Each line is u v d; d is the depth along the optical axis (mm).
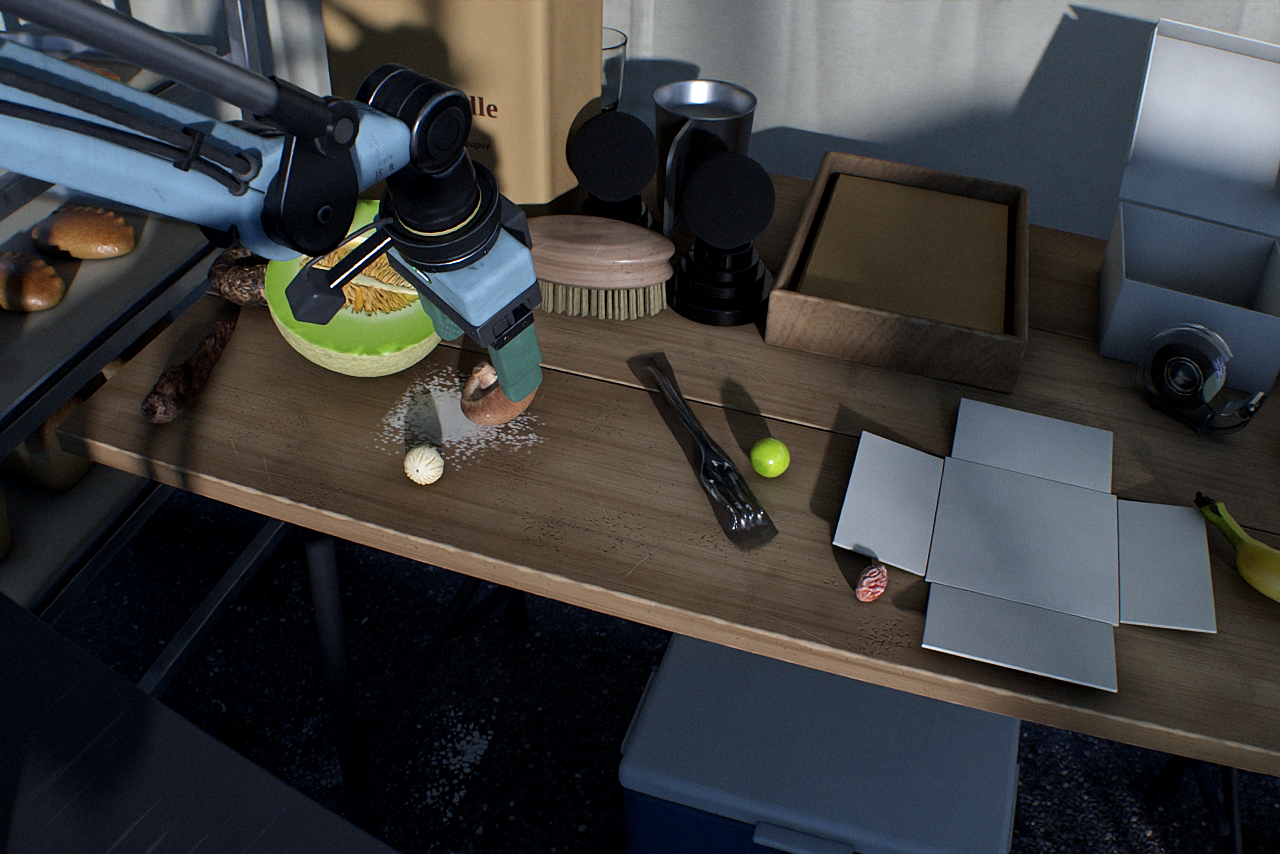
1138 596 642
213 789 511
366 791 1094
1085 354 856
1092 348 863
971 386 815
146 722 539
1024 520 697
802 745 1081
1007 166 1113
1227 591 651
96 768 514
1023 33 1023
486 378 742
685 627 641
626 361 826
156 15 1337
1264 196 878
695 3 1117
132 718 541
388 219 583
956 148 1117
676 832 1099
